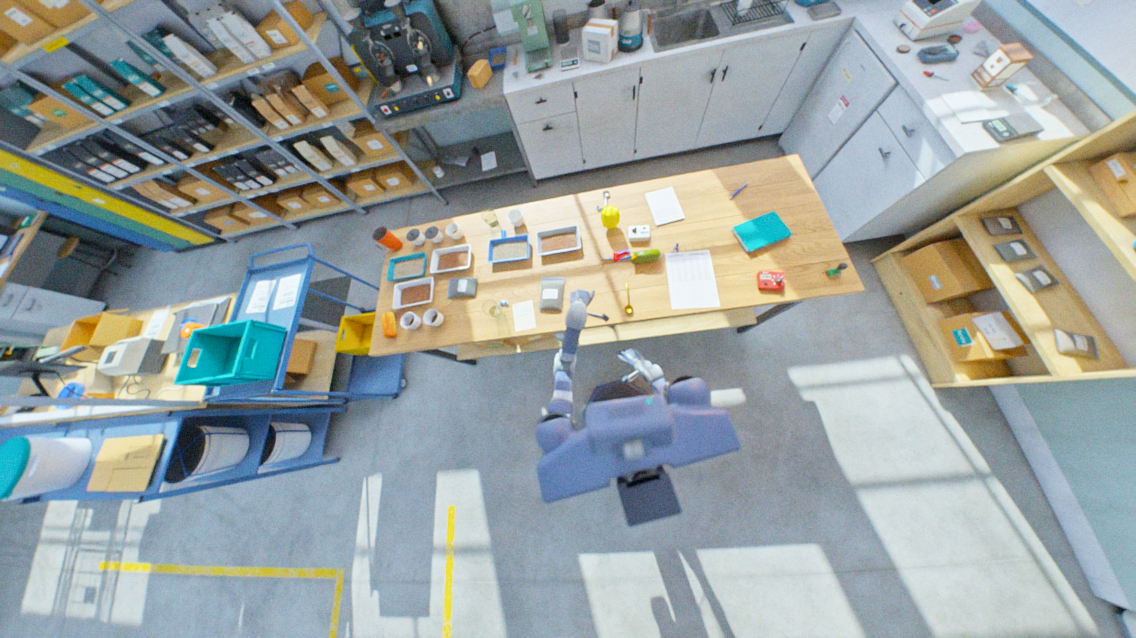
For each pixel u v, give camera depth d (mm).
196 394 1436
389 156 2362
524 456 1919
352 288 2657
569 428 732
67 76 1843
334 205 2874
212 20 1469
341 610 1780
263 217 2919
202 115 2089
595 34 1651
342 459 2117
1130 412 1127
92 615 2021
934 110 1288
